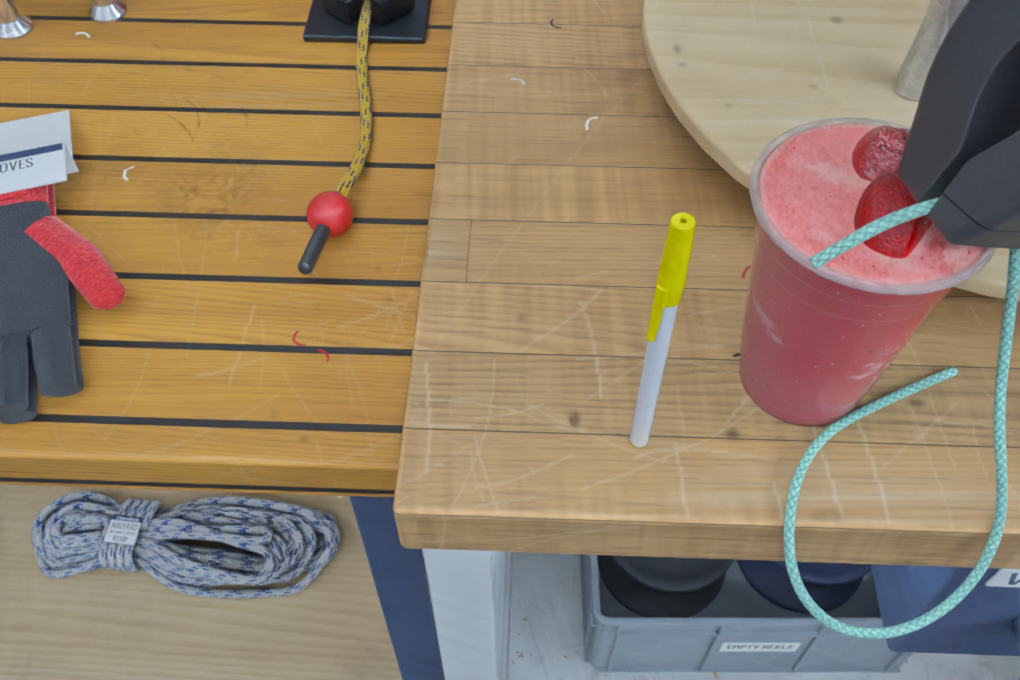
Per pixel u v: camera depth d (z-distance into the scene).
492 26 0.635
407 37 0.700
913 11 0.576
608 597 1.243
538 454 0.441
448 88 0.597
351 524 1.183
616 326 0.485
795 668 1.170
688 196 0.541
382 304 0.558
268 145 0.639
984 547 0.430
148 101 0.665
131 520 1.121
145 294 0.562
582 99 0.591
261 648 1.090
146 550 1.116
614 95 0.593
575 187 0.545
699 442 0.445
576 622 1.227
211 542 1.168
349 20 0.704
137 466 0.502
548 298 0.496
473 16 0.642
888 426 0.450
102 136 0.644
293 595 1.128
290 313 0.553
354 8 0.701
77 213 0.601
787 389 0.426
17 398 0.492
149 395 0.519
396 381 0.525
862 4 0.580
